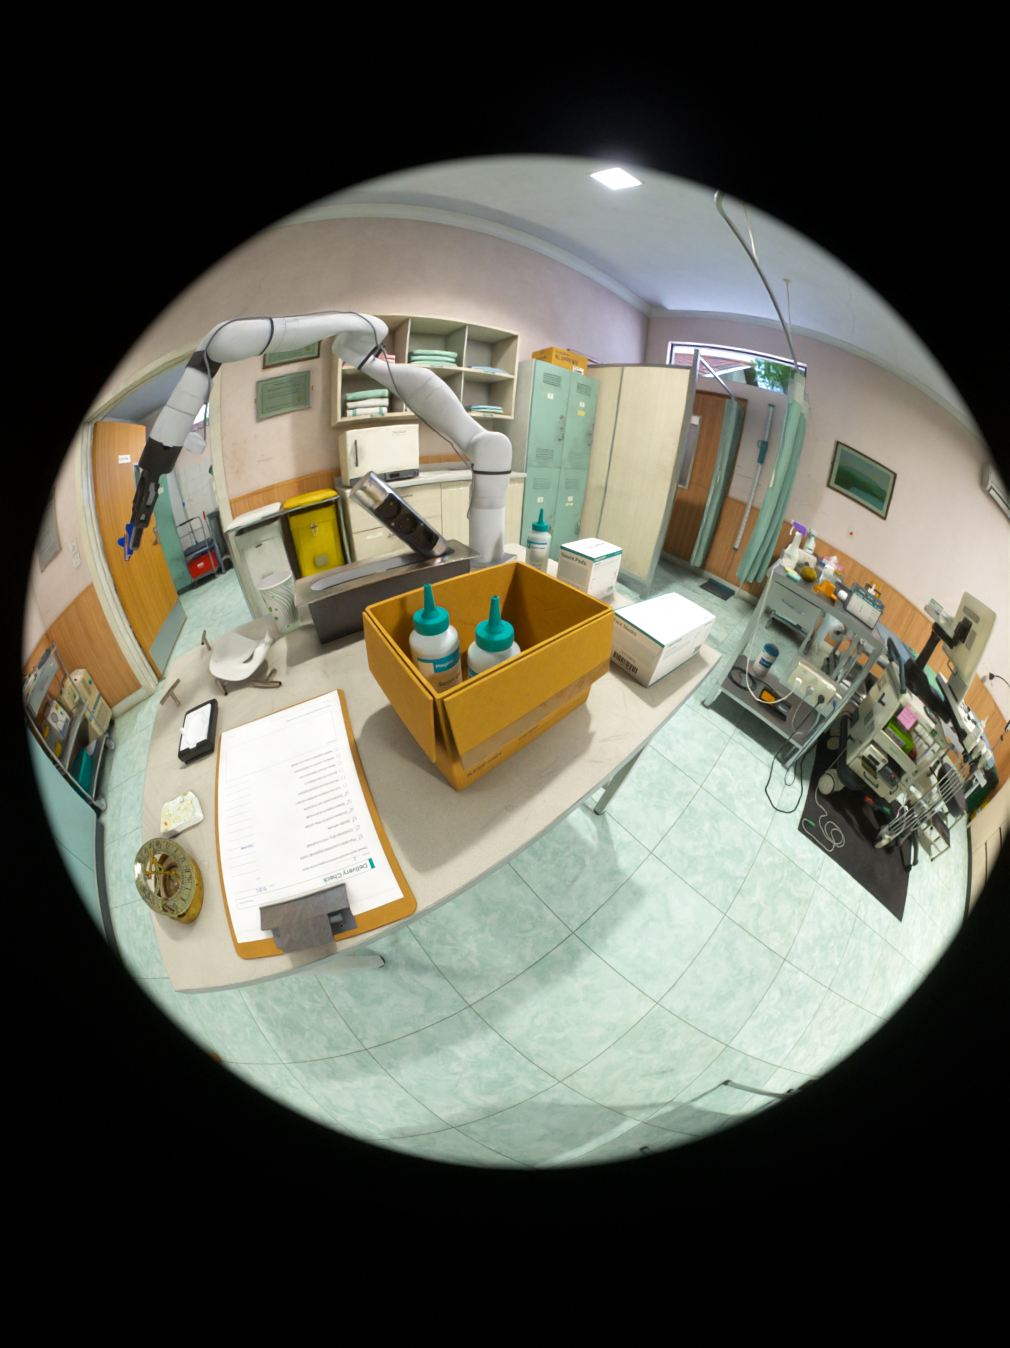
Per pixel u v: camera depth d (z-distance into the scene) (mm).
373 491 406
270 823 224
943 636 429
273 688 378
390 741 342
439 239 532
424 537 543
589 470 2292
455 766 269
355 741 334
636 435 1824
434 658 307
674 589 2689
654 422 1665
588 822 997
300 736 319
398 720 369
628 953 622
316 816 247
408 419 1525
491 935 669
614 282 1291
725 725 1393
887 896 417
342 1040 259
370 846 237
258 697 359
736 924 639
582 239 583
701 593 2717
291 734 319
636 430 1802
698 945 609
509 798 304
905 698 588
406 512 475
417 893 214
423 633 296
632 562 2377
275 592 428
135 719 830
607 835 958
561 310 1448
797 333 823
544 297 1291
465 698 219
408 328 929
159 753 223
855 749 861
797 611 919
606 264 1007
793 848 829
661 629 434
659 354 2086
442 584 347
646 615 462
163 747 234
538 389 1536
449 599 366
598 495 2344
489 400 1765
